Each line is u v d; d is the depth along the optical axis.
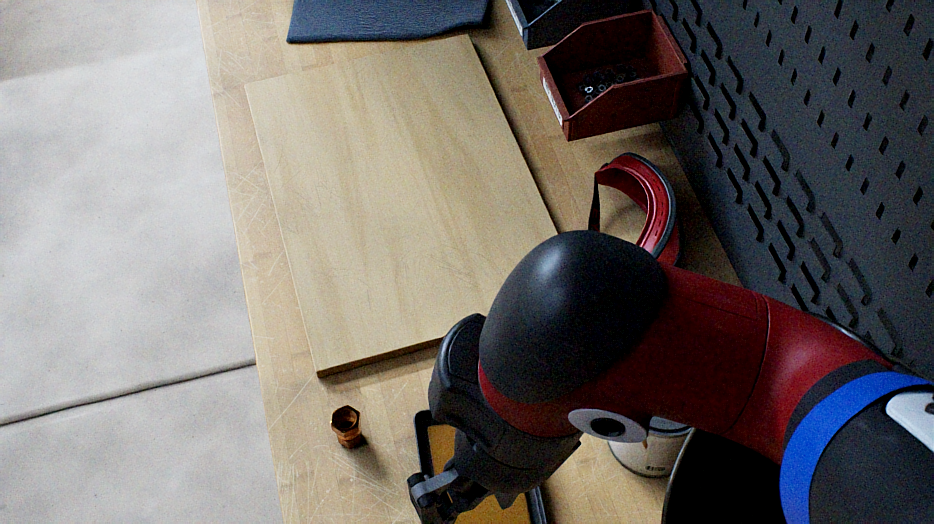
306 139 1.242
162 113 2.601
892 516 0.355
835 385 0.473
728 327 0.545
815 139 0.886
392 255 1.138
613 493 0.985
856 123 0.815
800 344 0.540
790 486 0.452
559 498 0.983
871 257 0.840
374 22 1.378
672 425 0.922
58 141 2.551
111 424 2.089
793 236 0.971
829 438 0.432
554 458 0.654
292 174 1.210
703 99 1.093
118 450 2.054
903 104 0.884
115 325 2.229
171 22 2.802
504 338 0.565
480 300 1.100
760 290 1.075
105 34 2.779
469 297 1.103
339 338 1.076
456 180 1.199
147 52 2.734
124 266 2.322
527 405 0.587
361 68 1.312
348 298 1.105
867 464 0.393
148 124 2.579
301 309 1.098
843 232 0.876
